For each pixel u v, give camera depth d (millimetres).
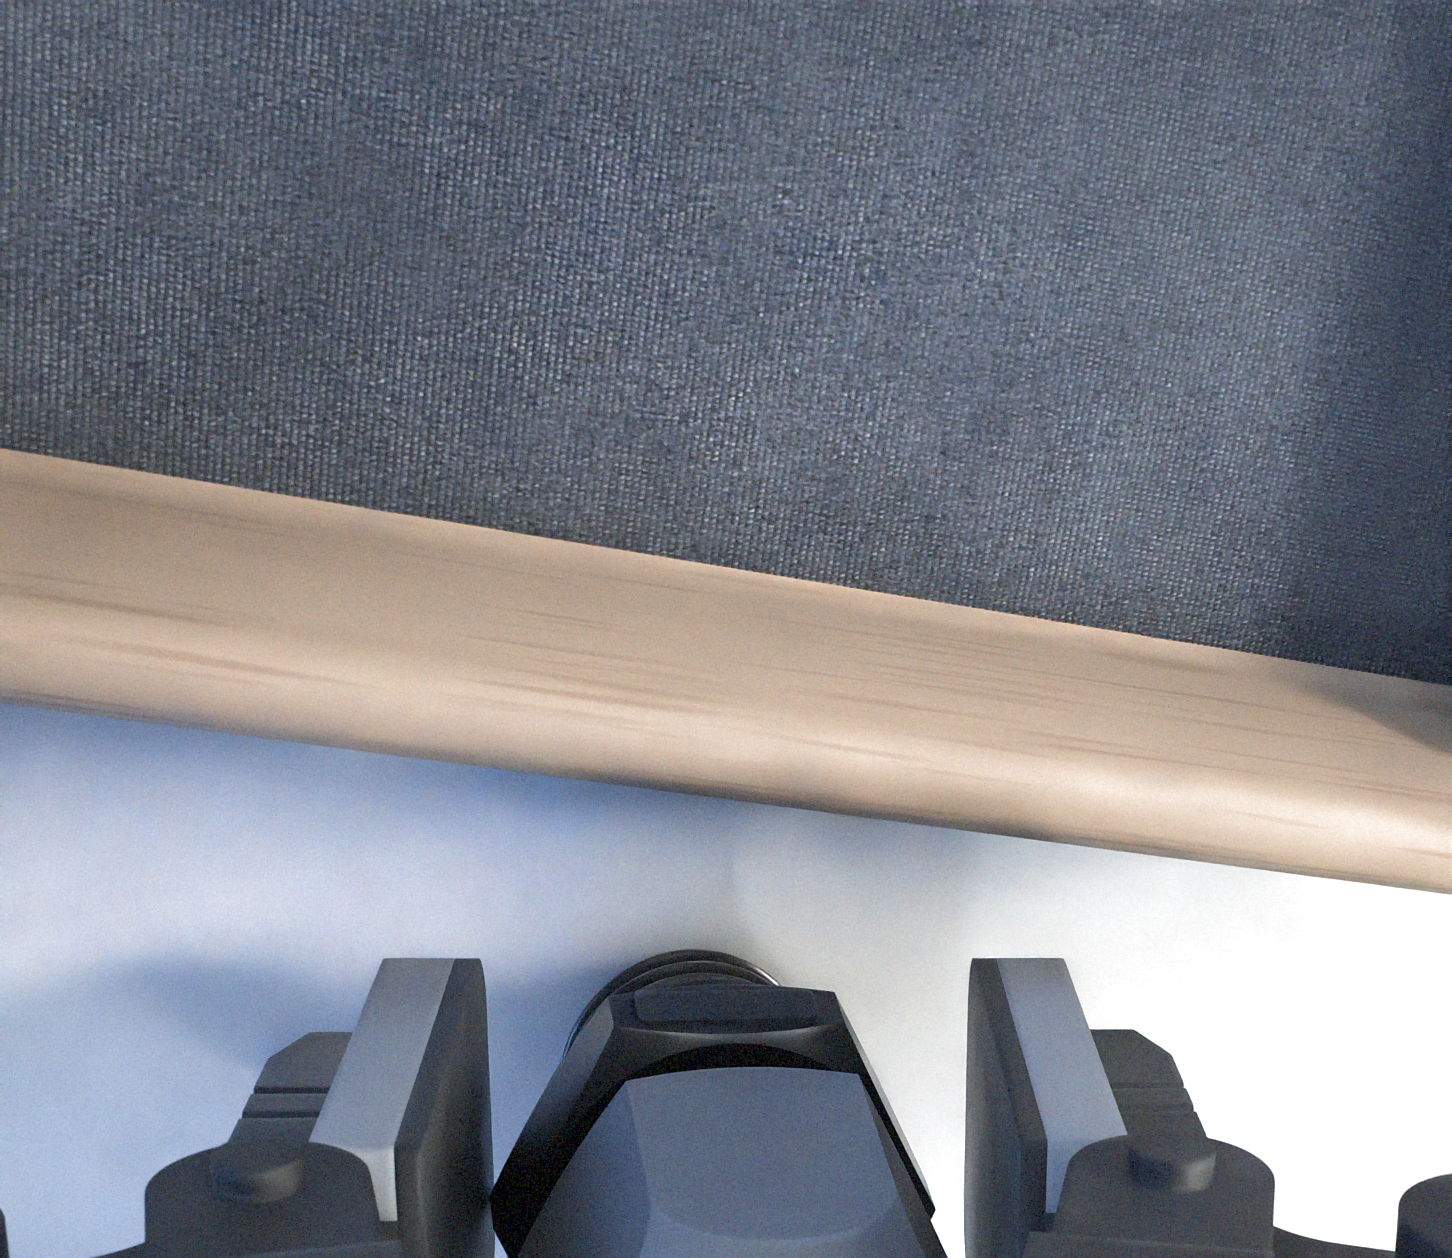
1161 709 173
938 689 166
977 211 164
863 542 173
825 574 173
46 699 144
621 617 162
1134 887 200
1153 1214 137
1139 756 165
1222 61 163
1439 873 173
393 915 185
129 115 149
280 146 151
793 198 161
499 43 152
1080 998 204
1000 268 166
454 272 157
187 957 182
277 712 147
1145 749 166
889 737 159
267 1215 133
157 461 158
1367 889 206
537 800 184
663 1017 174
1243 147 166
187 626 145
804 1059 177
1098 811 164
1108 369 171
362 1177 138
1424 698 188
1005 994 172
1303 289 172
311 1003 187
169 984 183
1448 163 171
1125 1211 137
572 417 163
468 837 184
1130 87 163
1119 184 166
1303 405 176
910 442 170
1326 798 169
